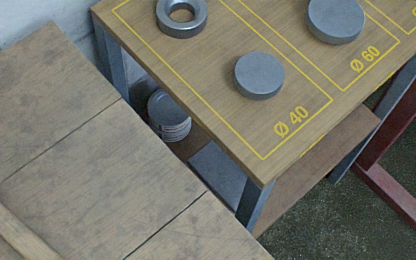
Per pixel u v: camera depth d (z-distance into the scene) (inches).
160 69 29.44
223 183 43.51
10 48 29.76
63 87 28.64
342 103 28.89
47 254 22.99
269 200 43.58
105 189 25.90
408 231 60.62
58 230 24.79
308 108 28.64
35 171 26.19
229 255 24.59
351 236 60.10
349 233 60.26
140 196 25.81
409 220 60.13
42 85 28.64
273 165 26.90
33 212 25.15
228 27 31.09
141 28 30.78
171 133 44.26
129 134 27.43
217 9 31.73
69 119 27.70
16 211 25.13
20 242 23.09
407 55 30.74
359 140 46.67
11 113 27.72
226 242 24.89
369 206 61.98
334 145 46.32
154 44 30.25
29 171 26.17
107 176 26.24
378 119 47.82
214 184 43.43
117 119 27.82
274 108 28.54
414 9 32.55
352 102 28.95
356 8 30.51
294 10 31.98
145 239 24.79
